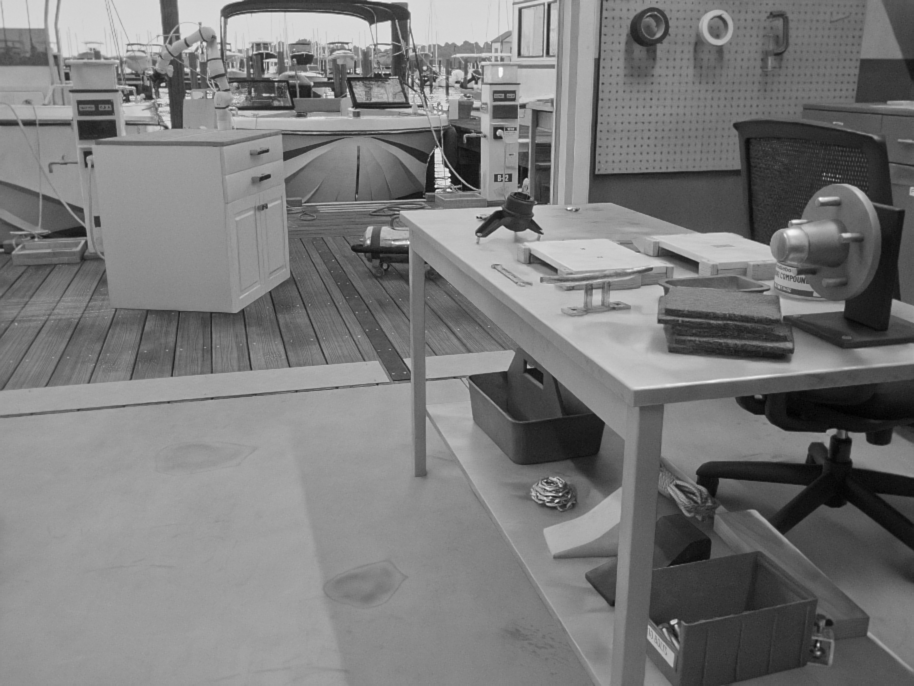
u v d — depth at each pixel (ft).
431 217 7.390
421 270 7.734
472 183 33.604
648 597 3.856
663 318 3.896
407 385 10.645
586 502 6.378
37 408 9.899
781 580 4.749
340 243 19.185
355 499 7.844
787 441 9.060
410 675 5.578
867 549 7.035
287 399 10.197
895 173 8.897
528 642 5.898
